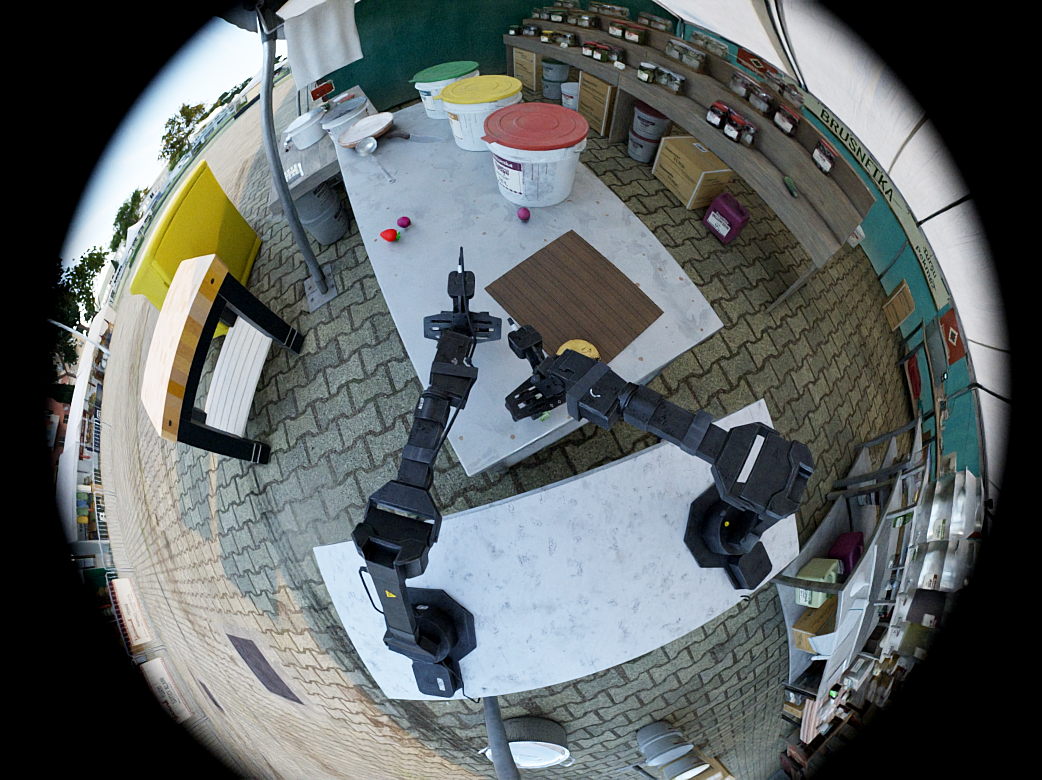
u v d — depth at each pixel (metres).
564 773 0.822
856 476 1.157
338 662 1.147
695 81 1.100
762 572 0.563
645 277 0.803
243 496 1.396
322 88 1.432
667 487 0.681
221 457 1.451
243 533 1.331
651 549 0.646
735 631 1.192
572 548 0.651
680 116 1.302
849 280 1.811
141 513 1.087
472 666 0.570
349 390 1.565
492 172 0.911
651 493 0.679
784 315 1.677
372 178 0.929
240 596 1.191
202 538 1.272
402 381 1.572
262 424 1.513
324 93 1.523
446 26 1.460
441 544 0.653
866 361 1.605
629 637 0.588
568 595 0.623
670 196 1.906
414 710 1.077
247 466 1.445
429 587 0.626
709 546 0.625
